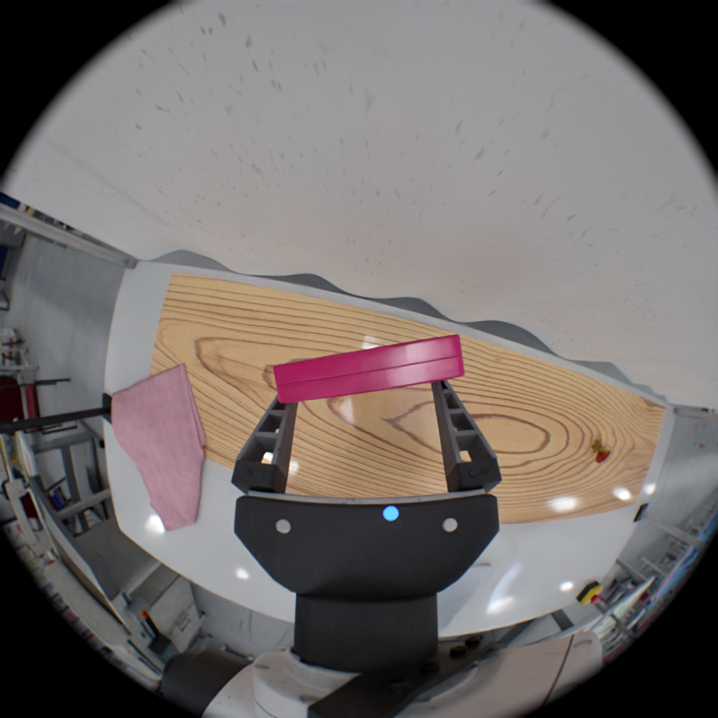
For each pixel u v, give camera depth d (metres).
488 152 0.075
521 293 0.190
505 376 0.353
